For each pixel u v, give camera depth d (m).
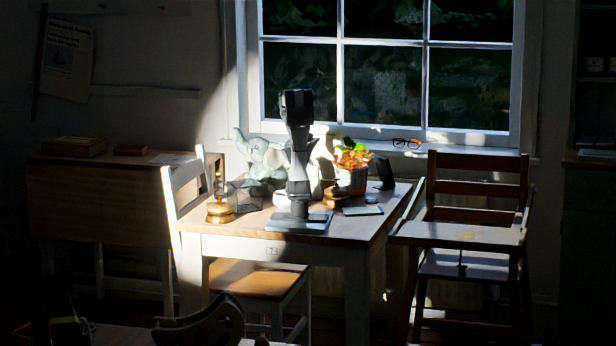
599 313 4.208
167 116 4.902
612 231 4.112
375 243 3.836
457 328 4.275
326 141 4.215
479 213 4.069
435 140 4.695
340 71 4.748
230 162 4.873
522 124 4.440
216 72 4.781
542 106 4.419
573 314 4.238
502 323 4.682
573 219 4.134
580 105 4.363
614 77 4.125
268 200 4.091
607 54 4.219
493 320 4.620
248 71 4.855
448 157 4.068
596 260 4.158
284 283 4.083
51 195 4.783
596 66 4.139
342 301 4.869
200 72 4.802
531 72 4.376
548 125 4.431
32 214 4.835
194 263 3.881
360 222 3.827
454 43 4.577
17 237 5.295
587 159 4.089
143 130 4.954
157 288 4.799
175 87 4.855
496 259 3.961
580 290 4.206
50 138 4.873
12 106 5.115
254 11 4.775
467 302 4.599
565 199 4.123
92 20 4.885
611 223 4.098
